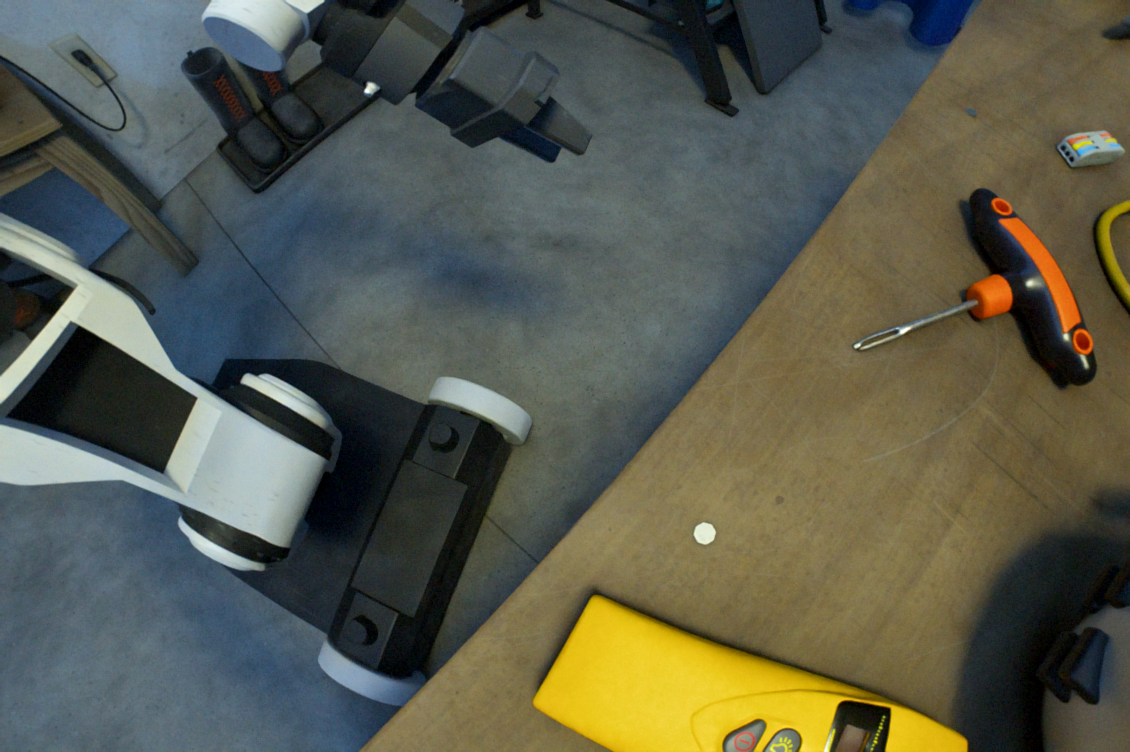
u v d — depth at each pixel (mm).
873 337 234
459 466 906
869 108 1550
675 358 1210
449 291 1278
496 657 187
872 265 252
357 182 1419
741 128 1486
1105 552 193
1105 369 230
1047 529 198
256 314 1262
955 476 210
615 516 208
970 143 292
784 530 205
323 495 924
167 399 421
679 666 160
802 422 222
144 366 395
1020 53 340
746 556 201
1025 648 179
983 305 228
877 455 216
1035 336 225
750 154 1446
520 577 1032
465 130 409
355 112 1520
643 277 1289
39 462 300
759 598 195
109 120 1172
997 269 247
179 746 862
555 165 1425
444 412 942
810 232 1344
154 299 1289
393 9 301
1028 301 225
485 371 1200
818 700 152
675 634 167
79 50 1038
